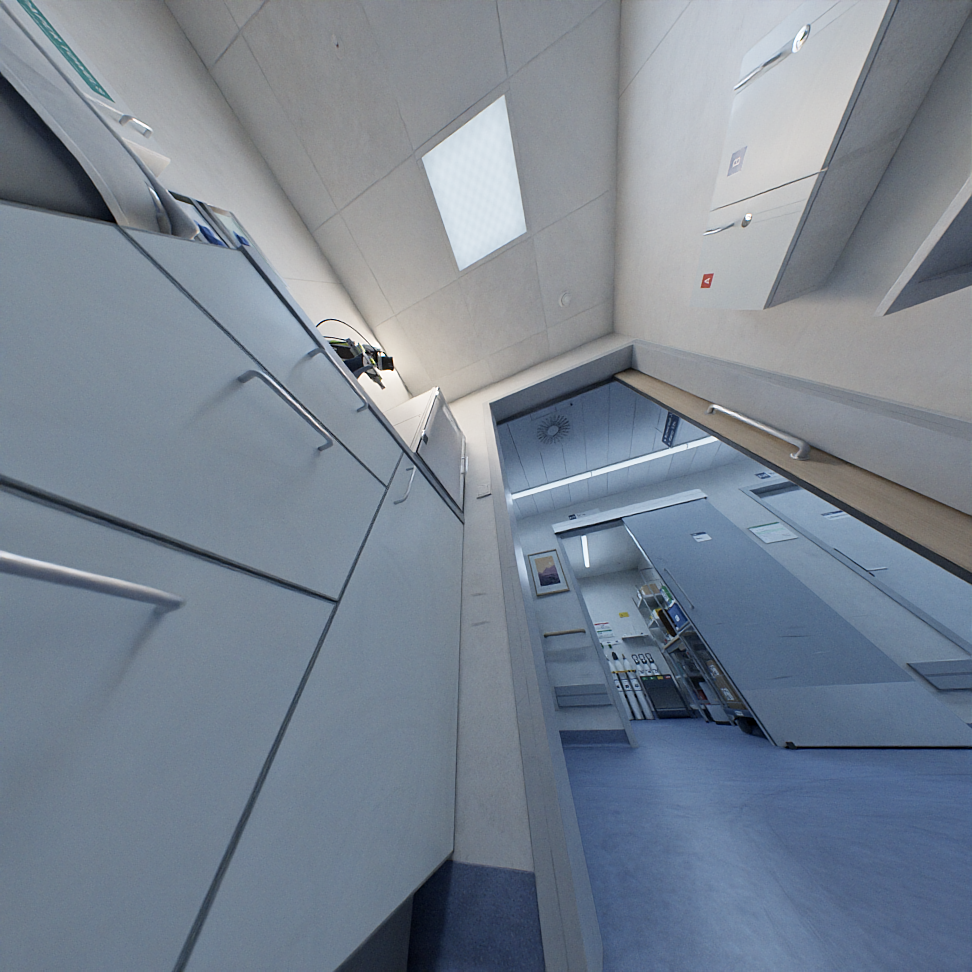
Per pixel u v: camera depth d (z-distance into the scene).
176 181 0.801
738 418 0.960
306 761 0.251
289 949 0.201
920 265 0.466
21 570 0.132
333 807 0.260
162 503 0.212
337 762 0.277
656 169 1.106
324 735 0.273
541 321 1.860
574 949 0.302
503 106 1.179
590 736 1.904
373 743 0.325
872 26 0.438
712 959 0.344
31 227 0.192
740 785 0.968
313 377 0.434
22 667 0.140
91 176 0.273
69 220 0.212
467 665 0.595
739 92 0.639
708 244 0.842
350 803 0.277
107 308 0.217
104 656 0.164
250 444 0.296
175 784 0.174
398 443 0.662
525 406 1.874
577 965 0.294
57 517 0.164
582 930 0.311
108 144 0.290
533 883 0.350
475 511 1.005
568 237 1.527
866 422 0.651
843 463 0.734
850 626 1.747
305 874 0.224
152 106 0.803
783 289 0.709
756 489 2.764
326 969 0.217
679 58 0.877
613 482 3.289
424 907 0.372
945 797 0.782
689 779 1.065
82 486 0.177
